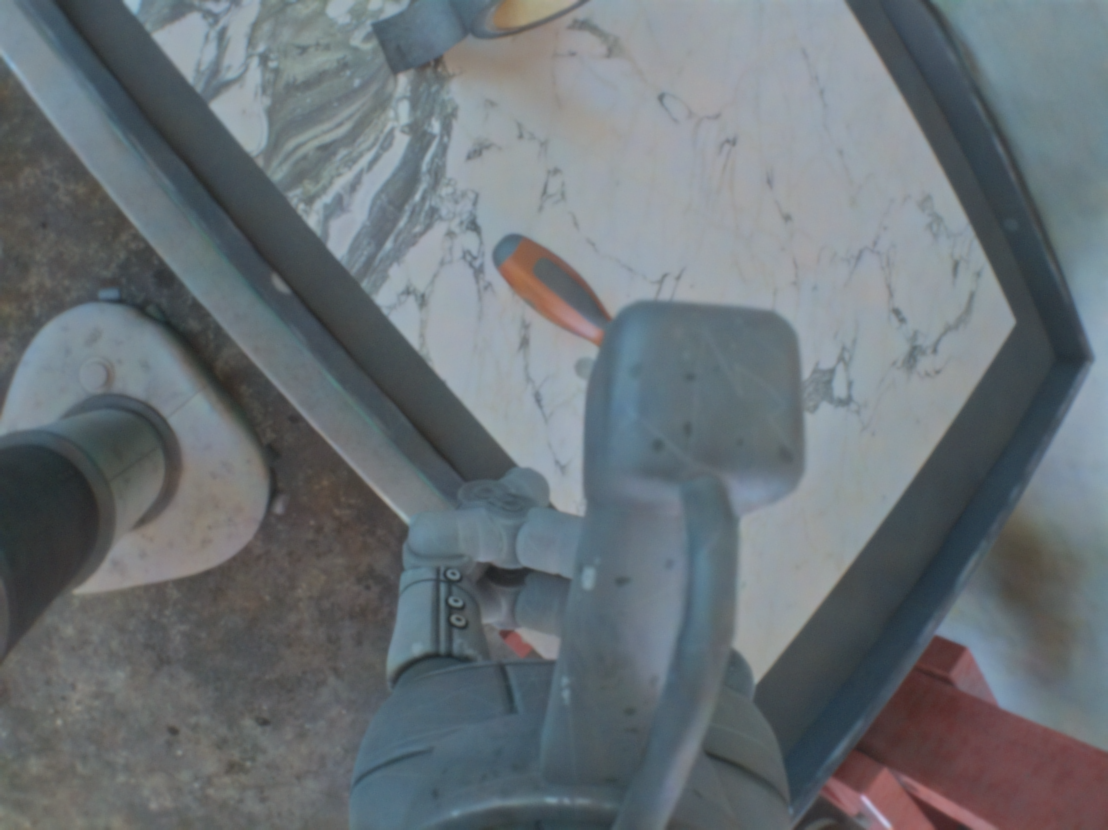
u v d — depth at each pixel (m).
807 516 0.397
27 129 0.954
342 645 1.214
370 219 0.292
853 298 0.405
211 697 1.121
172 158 0.251
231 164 0.268
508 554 0.127
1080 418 0.577
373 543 1.232
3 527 0.344
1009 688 1.071
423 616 0.105
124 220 1.035
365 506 1.223
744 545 0.379
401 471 0.347
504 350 0.319
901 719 0.653
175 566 0.867
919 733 0.626
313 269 0.284
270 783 1.165
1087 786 0.470
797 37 0.382
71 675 1.019
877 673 0.409
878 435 0.419
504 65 0.312
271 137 0.273
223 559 0.907
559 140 0.325
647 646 0.056
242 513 0.902
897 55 0.418
